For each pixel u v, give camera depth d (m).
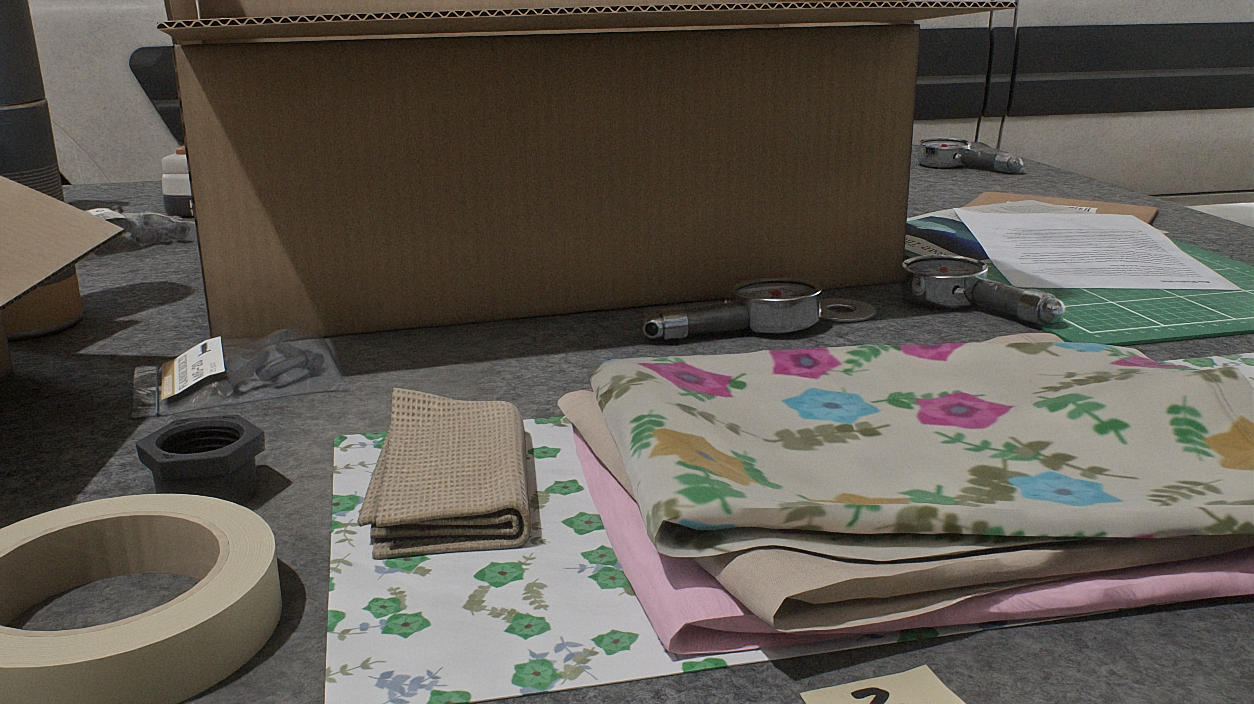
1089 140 2.607
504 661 0.366
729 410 0.491
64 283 0.693
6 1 0.635
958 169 1.189
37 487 0.493
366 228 0.668
